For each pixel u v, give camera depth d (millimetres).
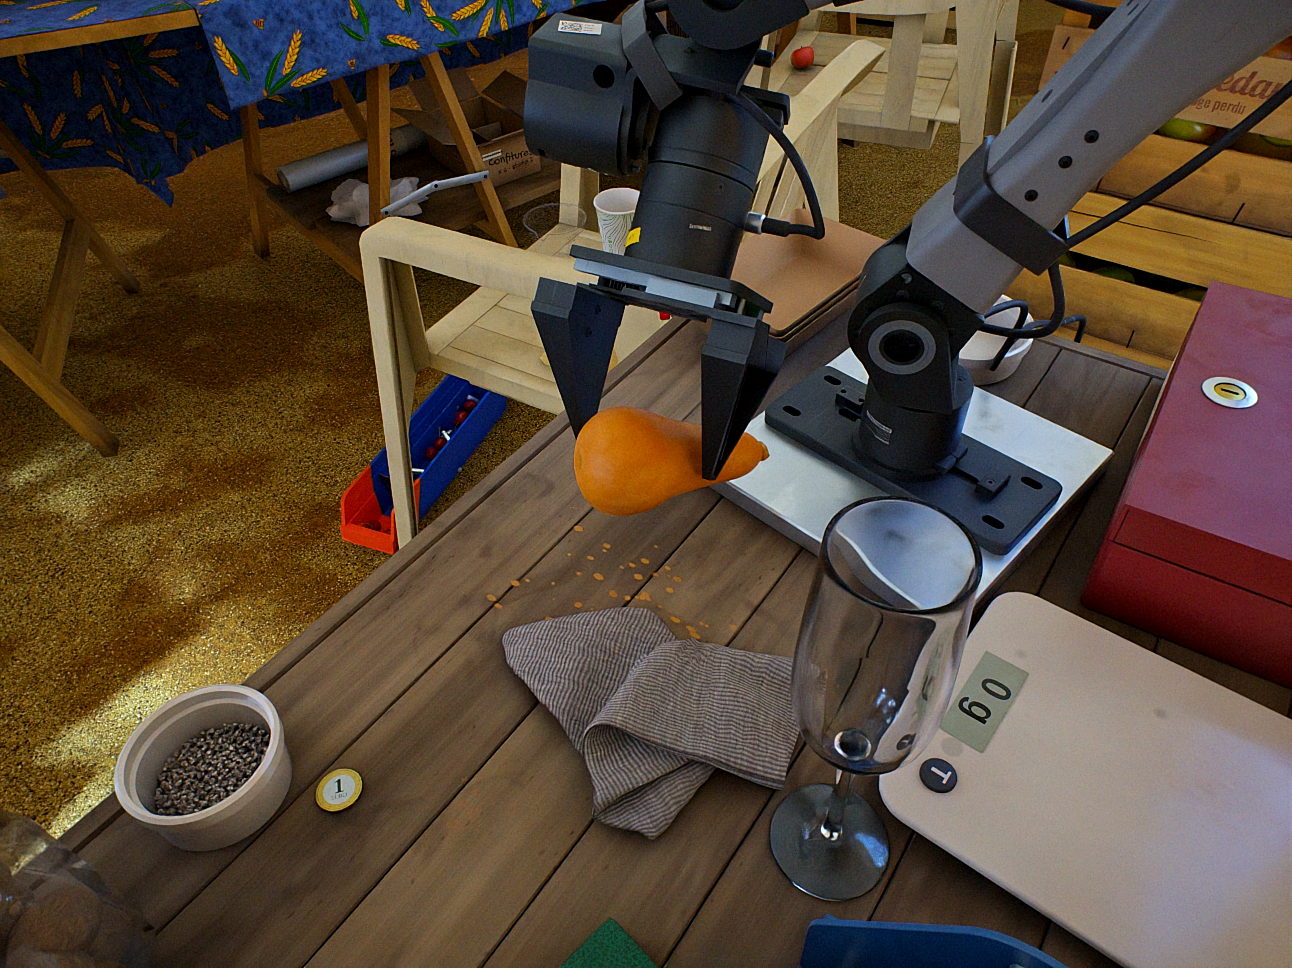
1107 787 458
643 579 580
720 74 477
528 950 426
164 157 2068
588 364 553
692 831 464
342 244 1936
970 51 1669
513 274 1047
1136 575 521
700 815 470
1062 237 486
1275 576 477
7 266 2317
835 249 799
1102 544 549
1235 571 487
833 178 1348
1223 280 1117
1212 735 477
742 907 438
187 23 1362
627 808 464
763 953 423
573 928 433
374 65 1568
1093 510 614
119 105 1996
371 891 448
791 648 541
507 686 527
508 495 637
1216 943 407
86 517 1696
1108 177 1126
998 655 513
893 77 1800
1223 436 533
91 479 1767
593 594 573
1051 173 450
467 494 638
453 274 1095
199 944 433
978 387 708
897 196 2484
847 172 2589
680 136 492
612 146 505
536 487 642
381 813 475
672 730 479
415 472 1735
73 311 1889
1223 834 441
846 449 622
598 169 526
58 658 1476
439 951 427
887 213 2421
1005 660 511
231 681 1436
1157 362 1224
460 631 555
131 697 1421
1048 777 462
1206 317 615
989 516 577
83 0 1380
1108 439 663
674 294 489
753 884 445
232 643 1487
